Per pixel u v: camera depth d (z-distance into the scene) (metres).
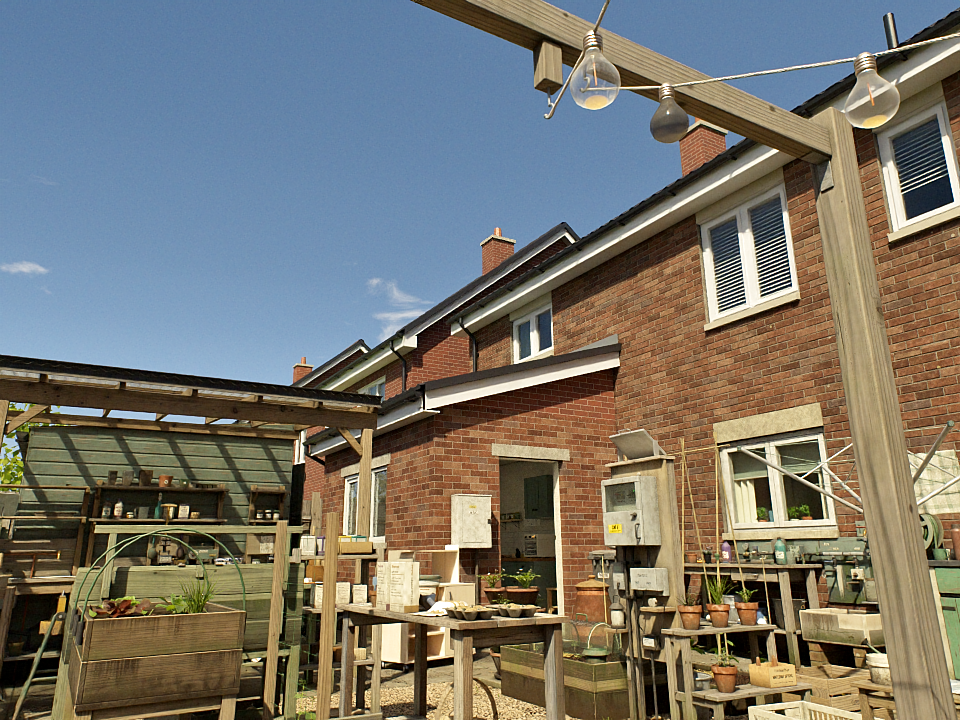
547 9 1.214
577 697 4.339
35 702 5.115
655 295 8.886
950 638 5.002
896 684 1.320
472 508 7.671
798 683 3.854
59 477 6.617
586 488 8.730
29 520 6.426
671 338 8.553
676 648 3.990
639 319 9.087
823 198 1.580
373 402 5.798
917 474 3.398
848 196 1.541
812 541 6.612
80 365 4.771
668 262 8.763
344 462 10.245
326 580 2.678
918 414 5.965
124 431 6.976
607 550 8.037
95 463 6.794
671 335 8.553
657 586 4.049
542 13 1.206
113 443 6.904
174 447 7.167
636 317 9.142
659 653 4.094
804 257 7.099
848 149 1.589
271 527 3.505
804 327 6.993
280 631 3.451
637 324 9.107
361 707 4.087
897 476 1.382
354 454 9.929
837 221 1.543
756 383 7.397
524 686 4.820
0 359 4.567
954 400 5.738
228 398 5.847
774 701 3.965
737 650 7.189
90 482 6.731
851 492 4.059
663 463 4.254
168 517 6.738
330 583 2.681
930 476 4.006
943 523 5.694
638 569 4.179
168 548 6.829
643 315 9.030
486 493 7.999
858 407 1.447
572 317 10.354
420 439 8.117
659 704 4.431
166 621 2.347
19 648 5.801
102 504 6.738
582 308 10.175
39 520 6.463
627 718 4.288
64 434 6.722
